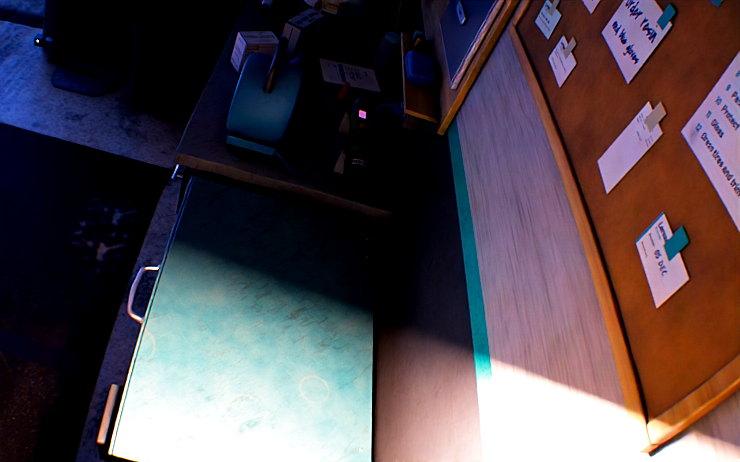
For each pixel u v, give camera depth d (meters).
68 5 2.628
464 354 0.965
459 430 0.901
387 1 2.508
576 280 0.715
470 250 1.057
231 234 1.310
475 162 1.141
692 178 0.534
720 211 0.485
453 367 0.991
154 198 2.429
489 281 0.951
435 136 1.430
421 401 1.080
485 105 1.165
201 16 2.703
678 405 0.466
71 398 1.715
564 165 0.779
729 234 0.468
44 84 2.623
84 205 2.251
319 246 1.389
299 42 1.844
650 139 0.612
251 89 1.346
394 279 1.444
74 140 2.464
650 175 0.602
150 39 2.487
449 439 0.924
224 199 1.373
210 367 1.072
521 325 0.815
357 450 1.072
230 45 1.802
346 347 1.226
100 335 1.915
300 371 1.144
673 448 0.474
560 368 0.694
